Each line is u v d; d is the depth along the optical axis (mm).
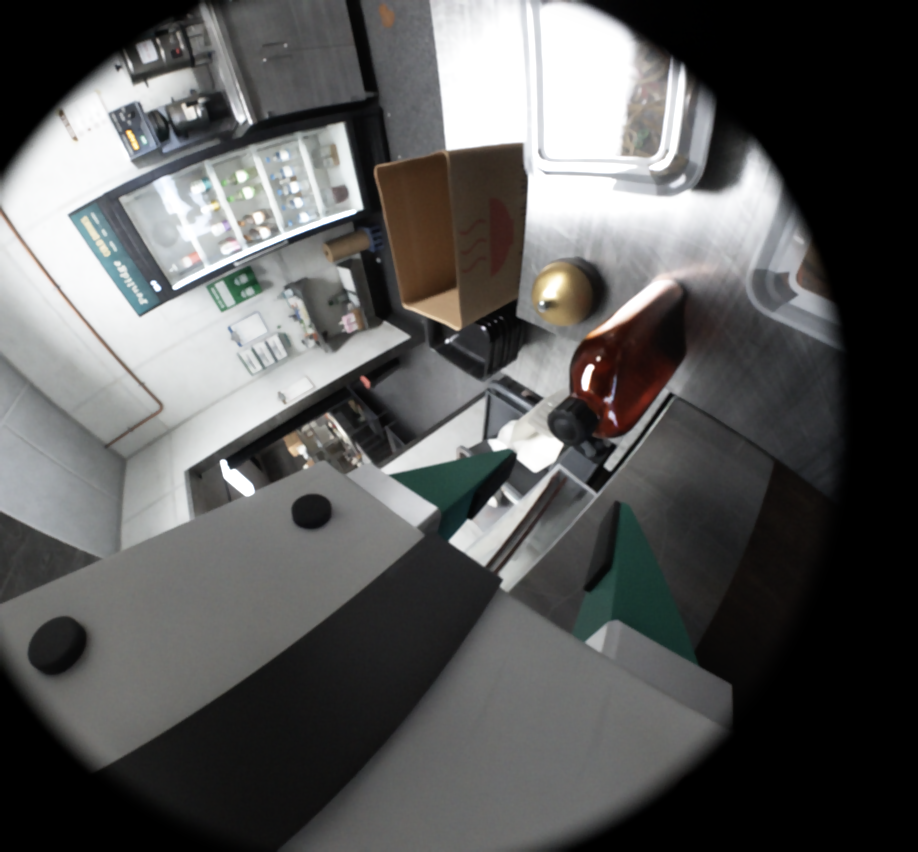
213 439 2233
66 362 1620
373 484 66
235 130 1363
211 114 1132
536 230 308
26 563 185
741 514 176
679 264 202
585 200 241
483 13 279
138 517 1828
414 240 545
